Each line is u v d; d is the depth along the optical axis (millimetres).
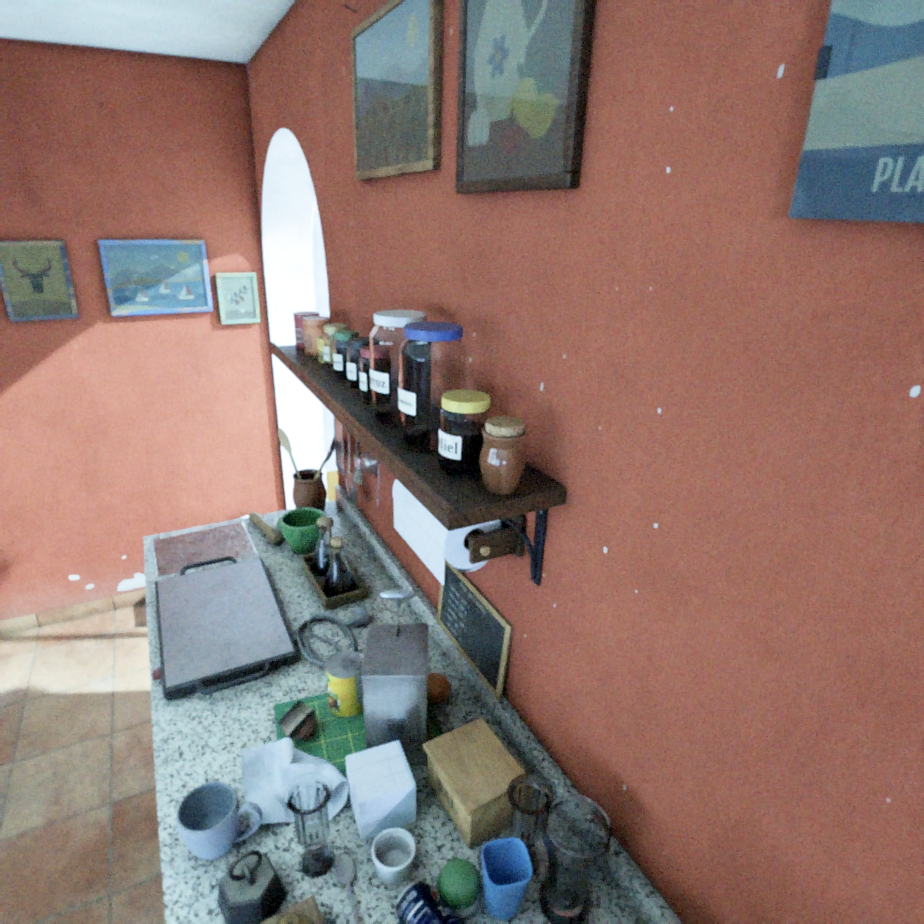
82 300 2290
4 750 2025
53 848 1712
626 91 607
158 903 1588
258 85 2134
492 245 889
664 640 691
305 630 1341
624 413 692
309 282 2672
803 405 493
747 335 530
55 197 2128
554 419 819
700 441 598
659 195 593
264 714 1107
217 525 1778
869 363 440
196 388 2622
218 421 2722
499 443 753
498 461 761
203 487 2800
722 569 599
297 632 1292
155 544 1662
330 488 3131
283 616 1337
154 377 2521
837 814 520
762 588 559
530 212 791
